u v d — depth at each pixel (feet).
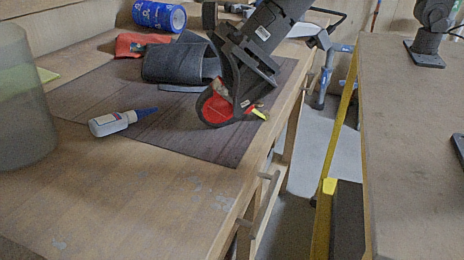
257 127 1.558
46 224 1.039
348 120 7.069
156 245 0.979
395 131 1.633
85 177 1.234
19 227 1.027
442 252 1.023
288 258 4.087
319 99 7.300
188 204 1.126
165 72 1.911
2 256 0.861
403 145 1.528
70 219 1.058
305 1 1.233
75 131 1.505
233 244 3.429
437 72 2.328
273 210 4.775
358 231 3.254
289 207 4.833
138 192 1.171
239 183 1.223
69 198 1.139
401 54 2.650
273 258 4.083
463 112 1.820
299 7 1.238
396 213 1.160
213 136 1.484
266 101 1.793
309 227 4.518
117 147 1.404
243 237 2.671
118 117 1.468
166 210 1.100
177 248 0.972
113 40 2.687
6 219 1.053
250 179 1.296
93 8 2.723
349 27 7.074
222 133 1.507
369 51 2.699
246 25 1.289
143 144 1.427
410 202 1.208
